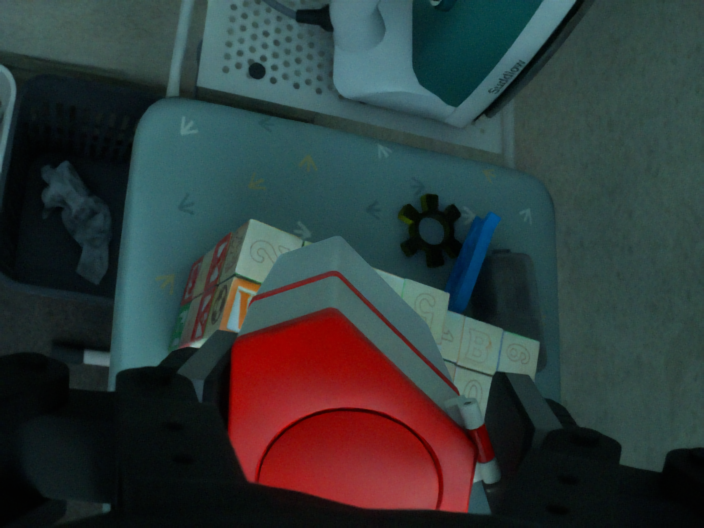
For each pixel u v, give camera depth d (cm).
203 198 50.0
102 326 123.5
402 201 57.5
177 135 50.4
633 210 60.2
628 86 63.1
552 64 73.4
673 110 57.9
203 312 39.9
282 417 12.3
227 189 51.0
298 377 12.2
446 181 60.0
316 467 12.3
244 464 12.4
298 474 12.3
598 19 68.1
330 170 55.3
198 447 7.7
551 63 73.6
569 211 67.4
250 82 56.8
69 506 110.7
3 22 99.0
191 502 5.9
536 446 11.8
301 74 59.1
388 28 60.5
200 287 43.0
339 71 59.6
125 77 116.1
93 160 130.9
